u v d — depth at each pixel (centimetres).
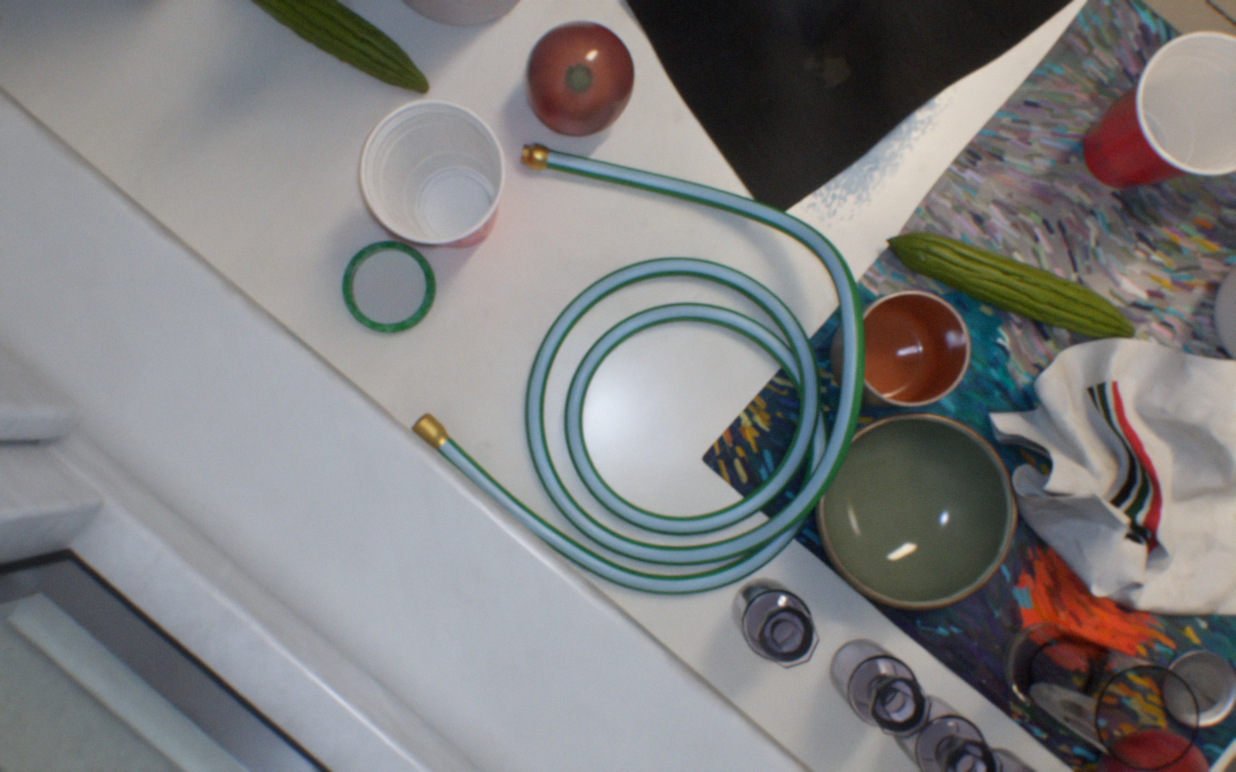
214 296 53.7
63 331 53.6
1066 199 79.2
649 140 79.3
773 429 78.5
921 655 78.1
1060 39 79.7
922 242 75.9
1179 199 79.3
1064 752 77.8
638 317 77.4
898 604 72.3
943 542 76.8
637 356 78.7
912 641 78.1
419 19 79.5
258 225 78.9
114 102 79.2
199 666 47.6
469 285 78.9
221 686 47.5
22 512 41.2
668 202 79.2
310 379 53.5
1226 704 77.5
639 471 78.4
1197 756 72.9
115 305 53.6
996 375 78.4
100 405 53.4
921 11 78.8
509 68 79.4
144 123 79.1
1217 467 74.6
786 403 78.6
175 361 53.5
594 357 77.2
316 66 79.4
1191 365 73.4
